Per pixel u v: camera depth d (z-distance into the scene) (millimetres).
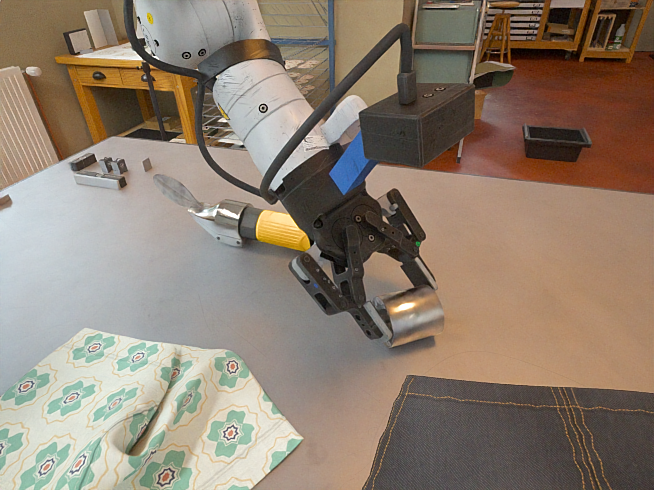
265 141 348
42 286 476
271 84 348
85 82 2575
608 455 297
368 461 301
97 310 441
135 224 583
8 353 395
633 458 294
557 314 415
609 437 307
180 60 363
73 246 542
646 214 563
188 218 592
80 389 354
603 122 3410
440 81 2786
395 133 249
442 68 2739
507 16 4620
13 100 2285
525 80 4562
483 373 360
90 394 346
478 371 362
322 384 356
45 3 2452
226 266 497
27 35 2384
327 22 2506
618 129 3271
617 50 5105
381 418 328
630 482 281
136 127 3119
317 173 344
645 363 364
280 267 492
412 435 313
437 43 2624
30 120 2392
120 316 432
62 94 2646
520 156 2905
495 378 356
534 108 3761
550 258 490
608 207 581
